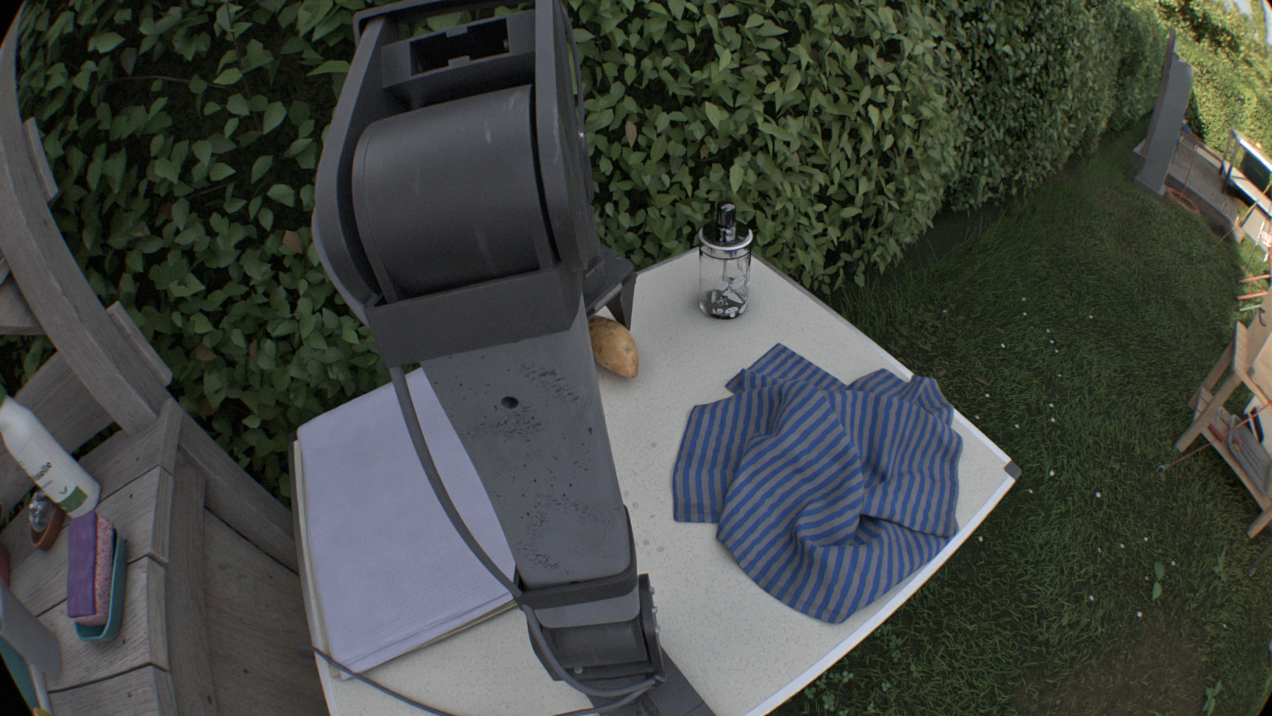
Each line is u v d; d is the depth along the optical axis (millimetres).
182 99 526
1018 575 937
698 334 634
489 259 140
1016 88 1504
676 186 888
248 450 1008
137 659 202
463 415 177
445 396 170
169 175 485
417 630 370
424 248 133
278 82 600
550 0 147
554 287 143
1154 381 1253
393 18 160
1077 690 683
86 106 365
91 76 342
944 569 994
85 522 233
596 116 773
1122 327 1465
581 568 232
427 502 467
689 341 626
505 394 172
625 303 570
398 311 136
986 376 1389
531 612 232
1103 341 1428
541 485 207
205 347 715
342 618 373
